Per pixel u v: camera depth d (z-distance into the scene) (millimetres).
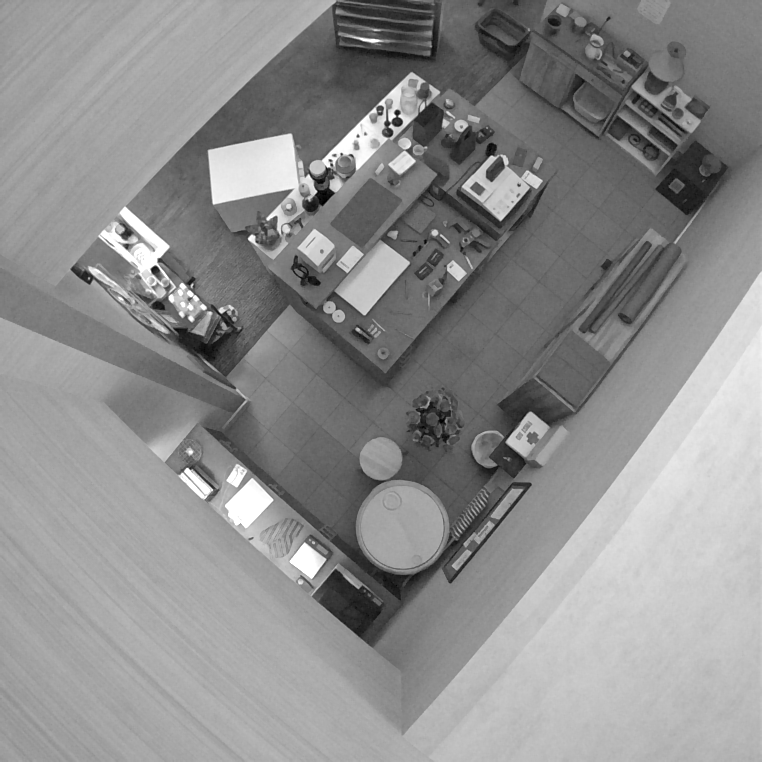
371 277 4461
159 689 1199
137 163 2179
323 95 5536
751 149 4668
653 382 2592
